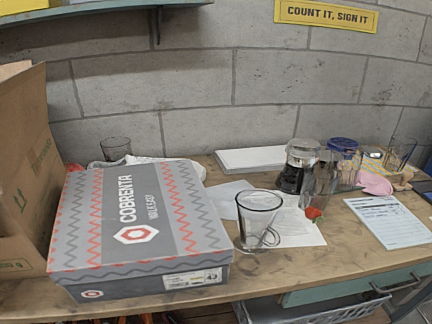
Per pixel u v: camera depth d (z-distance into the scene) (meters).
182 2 0.480
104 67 0.702
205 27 0.663
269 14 0.652
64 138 0.840
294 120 0.938
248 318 0.929
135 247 0.451
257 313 1.137
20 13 0.426
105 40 0.644
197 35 0.678
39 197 0.541
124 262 0.426
